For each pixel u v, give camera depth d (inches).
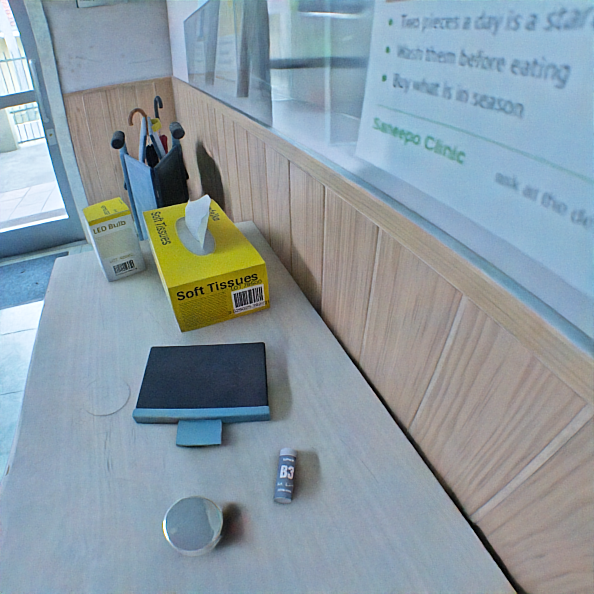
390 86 4.14
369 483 10.35
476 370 8.43
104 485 10.12
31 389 13.46
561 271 2.46
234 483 10.51
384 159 4.51
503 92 2.70
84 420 12.38
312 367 15.03
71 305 18.64
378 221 11.38
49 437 11.53
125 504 9.62
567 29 2.06
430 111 3.61
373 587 7.68
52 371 14.46
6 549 8.49
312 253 17.83
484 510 8.64
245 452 11.58
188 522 8.76
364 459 11.18
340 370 14.83
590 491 5.61
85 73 66.82
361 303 14.05
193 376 14.00
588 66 1.99
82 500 9.61
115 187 82.33
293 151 16.78
